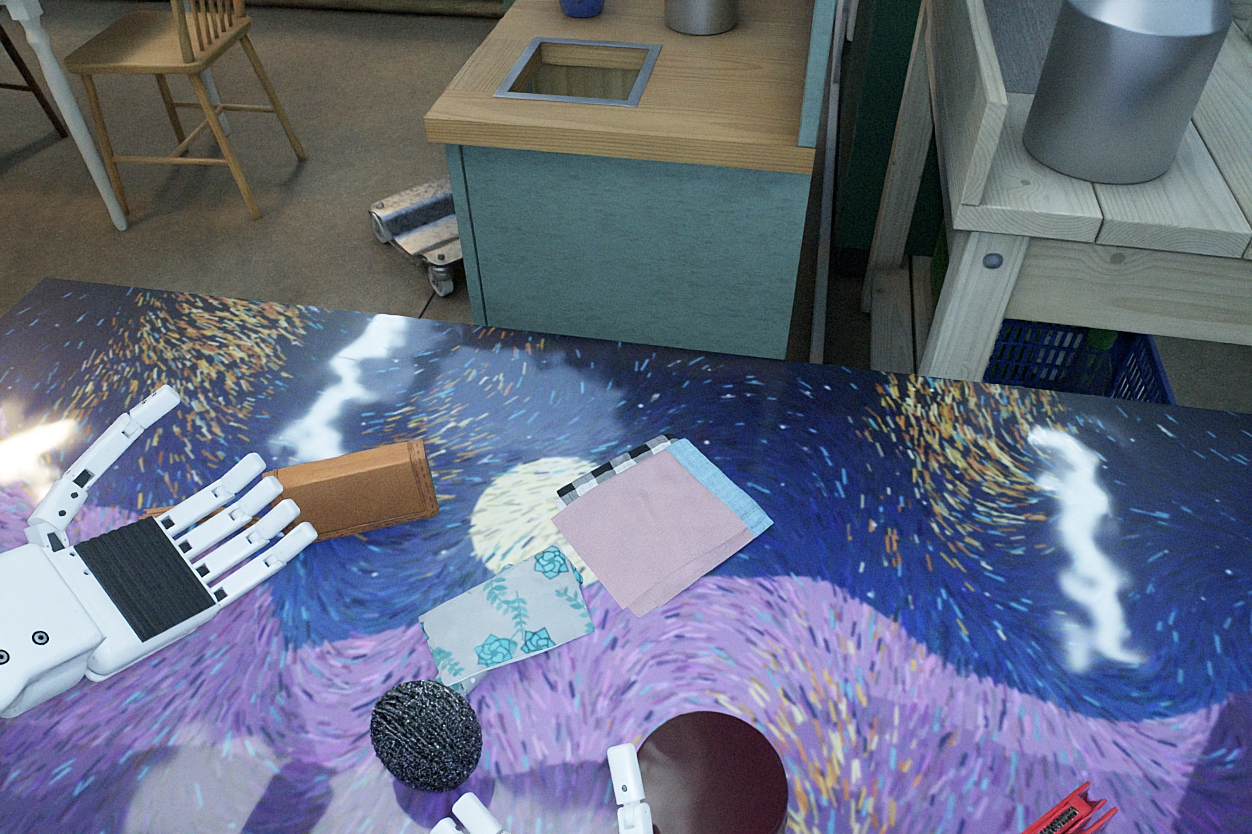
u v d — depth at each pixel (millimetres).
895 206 2030
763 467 860
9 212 2665
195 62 2312
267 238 2533
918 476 848
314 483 747
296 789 641
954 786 636
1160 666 701
